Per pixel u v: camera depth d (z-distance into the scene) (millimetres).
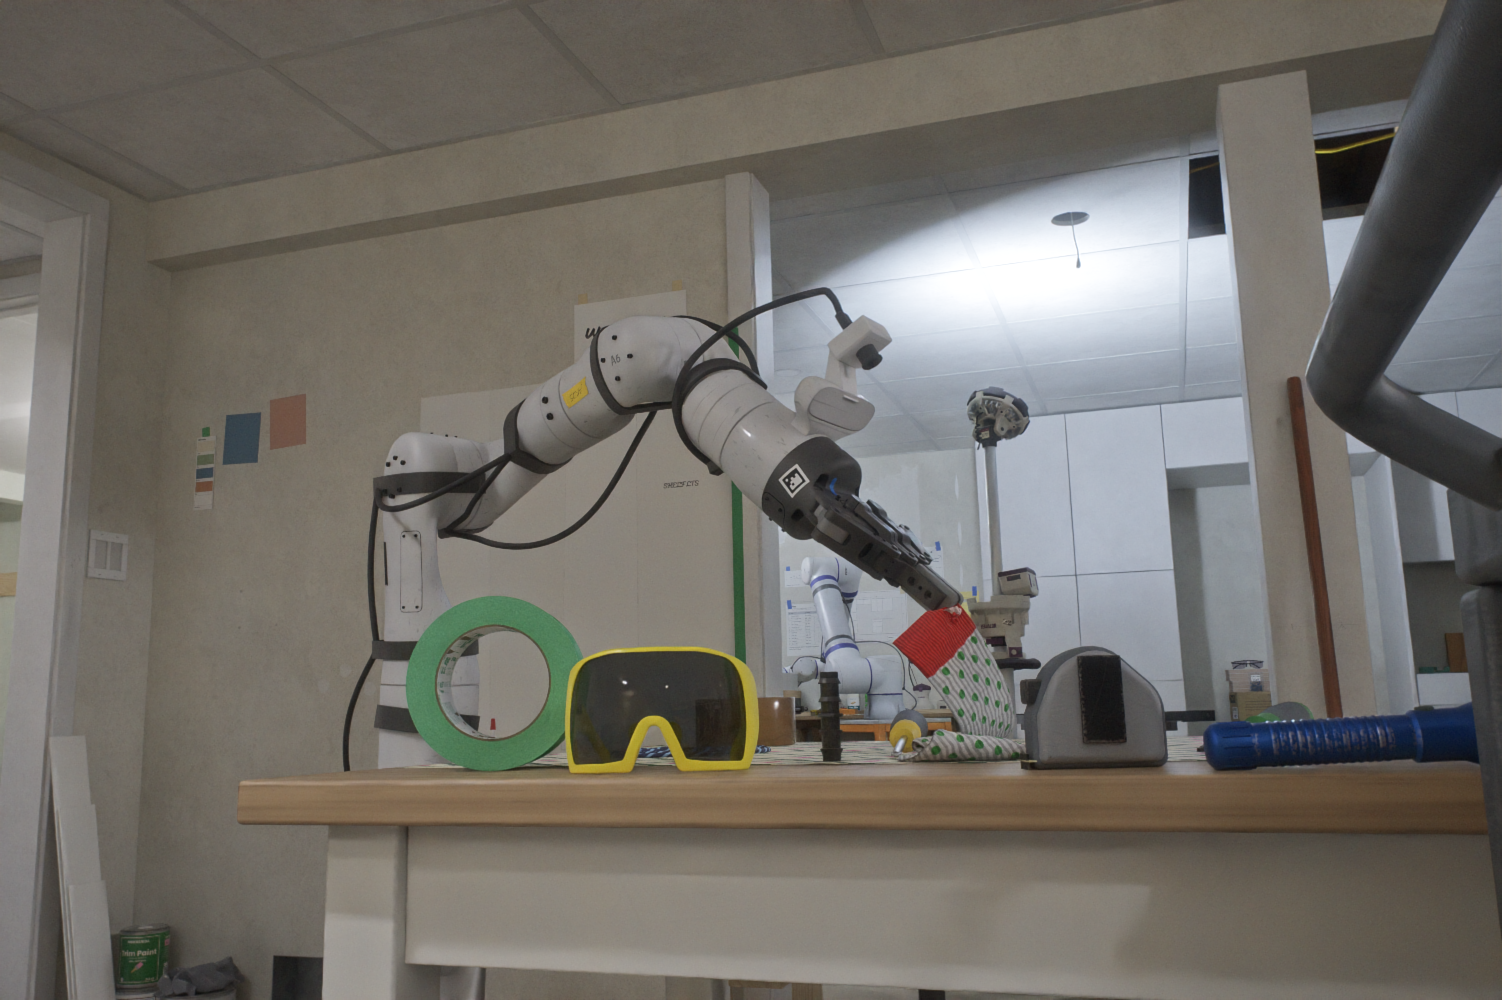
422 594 1147
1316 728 624
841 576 5896
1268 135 2378
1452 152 241
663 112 2772
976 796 638
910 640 831
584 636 2732
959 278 3972
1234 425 5551
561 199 2892
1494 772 490
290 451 3077
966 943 676
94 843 2822
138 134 2874
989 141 2648
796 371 5009
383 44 2516
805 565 5907
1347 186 4358
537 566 2798
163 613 3128
